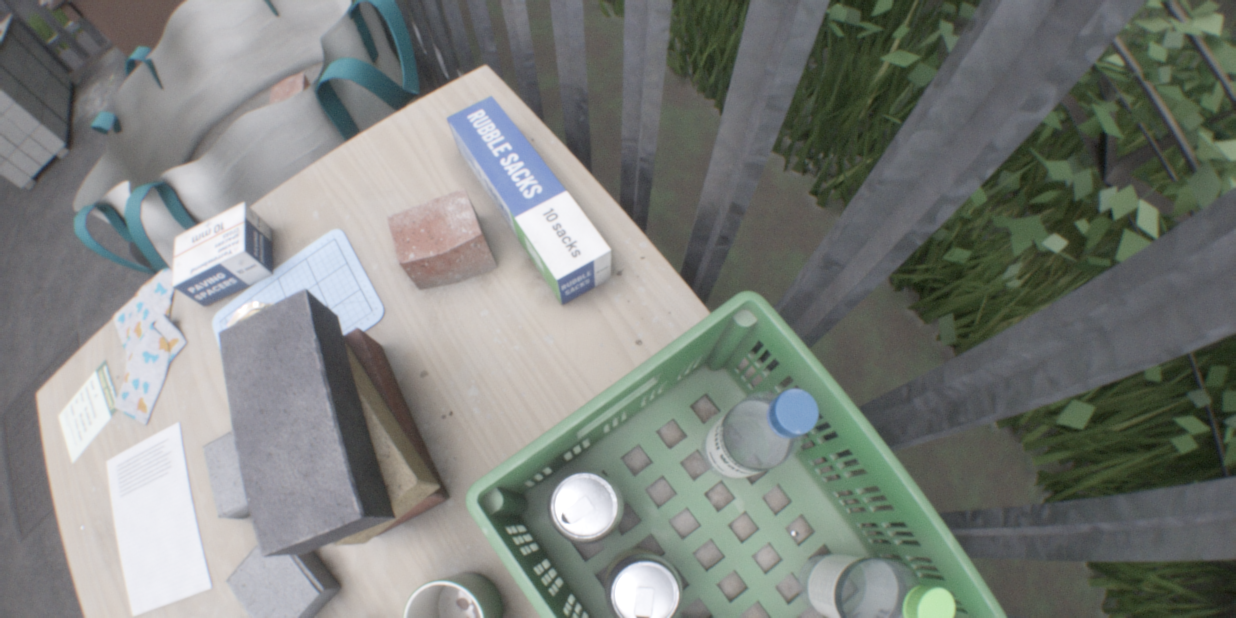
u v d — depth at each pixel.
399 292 0.622
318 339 0.400
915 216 0.303
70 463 0.589
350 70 0.680
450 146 0.686
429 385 0.584
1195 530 0.183
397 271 0.631
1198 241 0.132
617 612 0.385
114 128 0.879
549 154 0.669
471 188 0.661
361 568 0.528
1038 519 0.324
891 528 0.411
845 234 0.381
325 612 0.515
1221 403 0.952
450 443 0.563
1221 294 0.132
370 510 0.370
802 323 0.531
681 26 1.725
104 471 0.582
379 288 0.626
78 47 2.025
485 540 0.530
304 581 0.480
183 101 1.104
